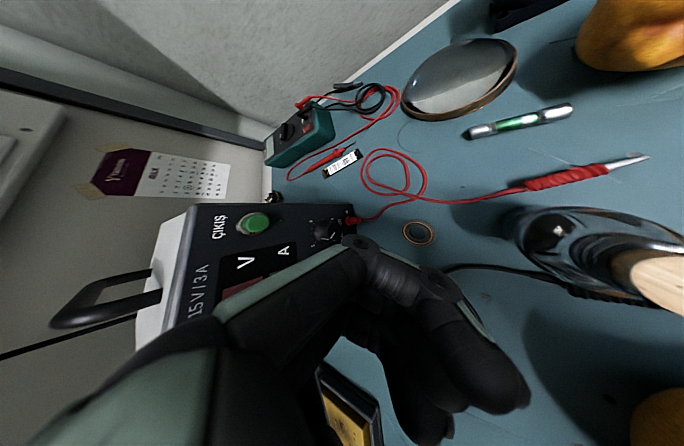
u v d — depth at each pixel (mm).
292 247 120
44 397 151
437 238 142
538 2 121
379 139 201
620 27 73
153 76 324
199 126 326
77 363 167
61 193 196
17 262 164
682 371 73
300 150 274
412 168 168
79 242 193
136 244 223
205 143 334
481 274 120
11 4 211
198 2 229
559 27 120
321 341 52
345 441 138
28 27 234
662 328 77
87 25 239
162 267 120
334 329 56
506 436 99
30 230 174
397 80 201
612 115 98
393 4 257
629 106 95
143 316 133
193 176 298
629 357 81
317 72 358
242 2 234
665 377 75
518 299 107
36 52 241
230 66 323
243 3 236
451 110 142
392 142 189
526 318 103
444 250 137
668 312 77
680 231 79
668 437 56
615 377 82
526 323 103
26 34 241
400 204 168
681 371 73
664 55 69
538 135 116
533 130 118
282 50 305
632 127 93
